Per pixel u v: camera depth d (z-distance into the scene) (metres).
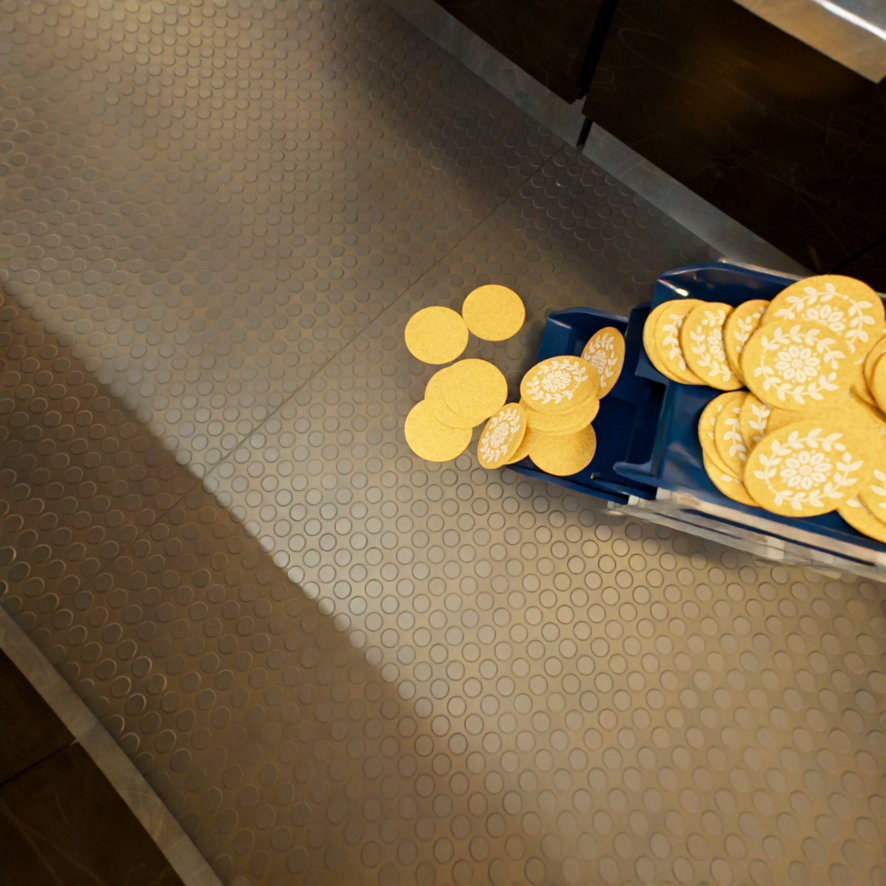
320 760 0.514
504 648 0.543
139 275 0.659
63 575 0.561
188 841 0.495
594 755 0.517
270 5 0.779
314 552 0.568
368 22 0.773
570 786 0.509
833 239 0.509
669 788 0.510
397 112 0.732
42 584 0.558
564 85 0.594
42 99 0.727
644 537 0.574
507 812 0.503
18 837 0.349
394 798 0.506
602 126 0.597
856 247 0.501
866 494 0.401
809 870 0.497
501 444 0.544
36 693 0.435
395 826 0.500
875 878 0.497
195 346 0.633
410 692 0.531
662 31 0.480
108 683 0.533
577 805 0.505
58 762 0.403
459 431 0.596
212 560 0.565
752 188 0.526
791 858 0.498
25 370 0.623
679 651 0.543
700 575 0.563
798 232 0.527
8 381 0.620
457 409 0.591
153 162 0.705
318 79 0.746
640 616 0.552
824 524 0.412
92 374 0.623
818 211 0.499
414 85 0.745
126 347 0.633
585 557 0.568
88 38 0.755
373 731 0.521
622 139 0.591
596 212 0.689
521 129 0.725
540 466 0.548
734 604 0.556
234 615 0.550
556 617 0.551
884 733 0.526
